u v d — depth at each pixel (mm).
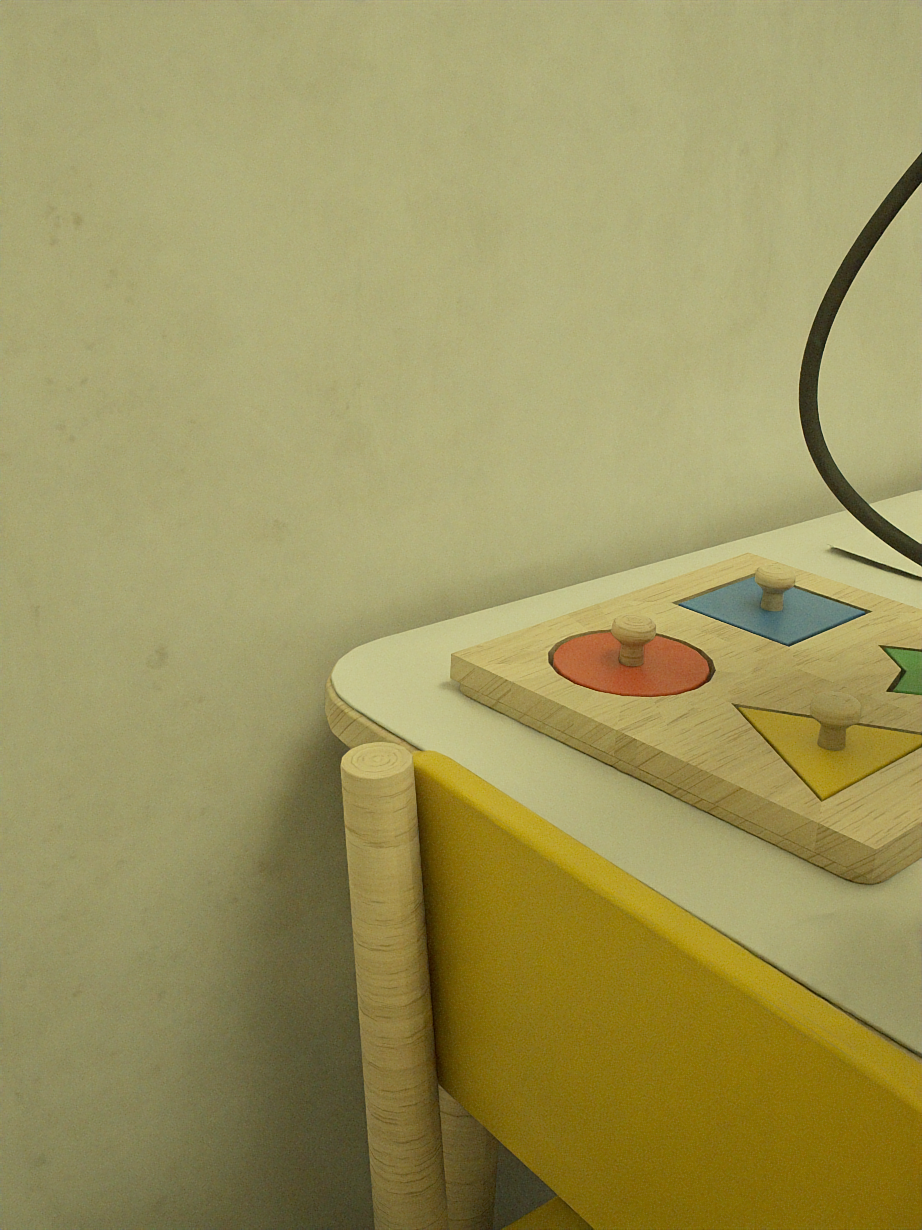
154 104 538
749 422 808
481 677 599
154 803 635
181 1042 687
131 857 636
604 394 731
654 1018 428
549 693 577
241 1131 730
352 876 502
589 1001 454
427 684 620
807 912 470
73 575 576
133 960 654
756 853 502
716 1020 405
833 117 774
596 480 746
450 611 710
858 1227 381
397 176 614
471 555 707
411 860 497
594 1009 453
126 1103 677
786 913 469
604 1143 471
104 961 644
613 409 738
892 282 850
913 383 895
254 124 566
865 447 884
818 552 790
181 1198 718
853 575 759
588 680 590
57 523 565
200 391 587
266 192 578
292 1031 731
